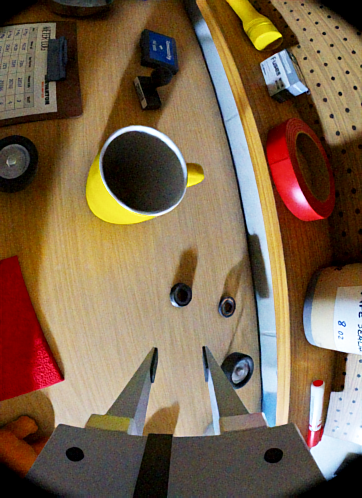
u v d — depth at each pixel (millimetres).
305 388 232
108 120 309
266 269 410
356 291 179
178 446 61
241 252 419
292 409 216
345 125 234
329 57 216
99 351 276
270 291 407
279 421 221
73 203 278
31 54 240
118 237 306
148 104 326
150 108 339
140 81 321
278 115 244
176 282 345
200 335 358
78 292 272
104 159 252
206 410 351
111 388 277
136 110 334
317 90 251
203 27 418
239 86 219
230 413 89
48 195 262
